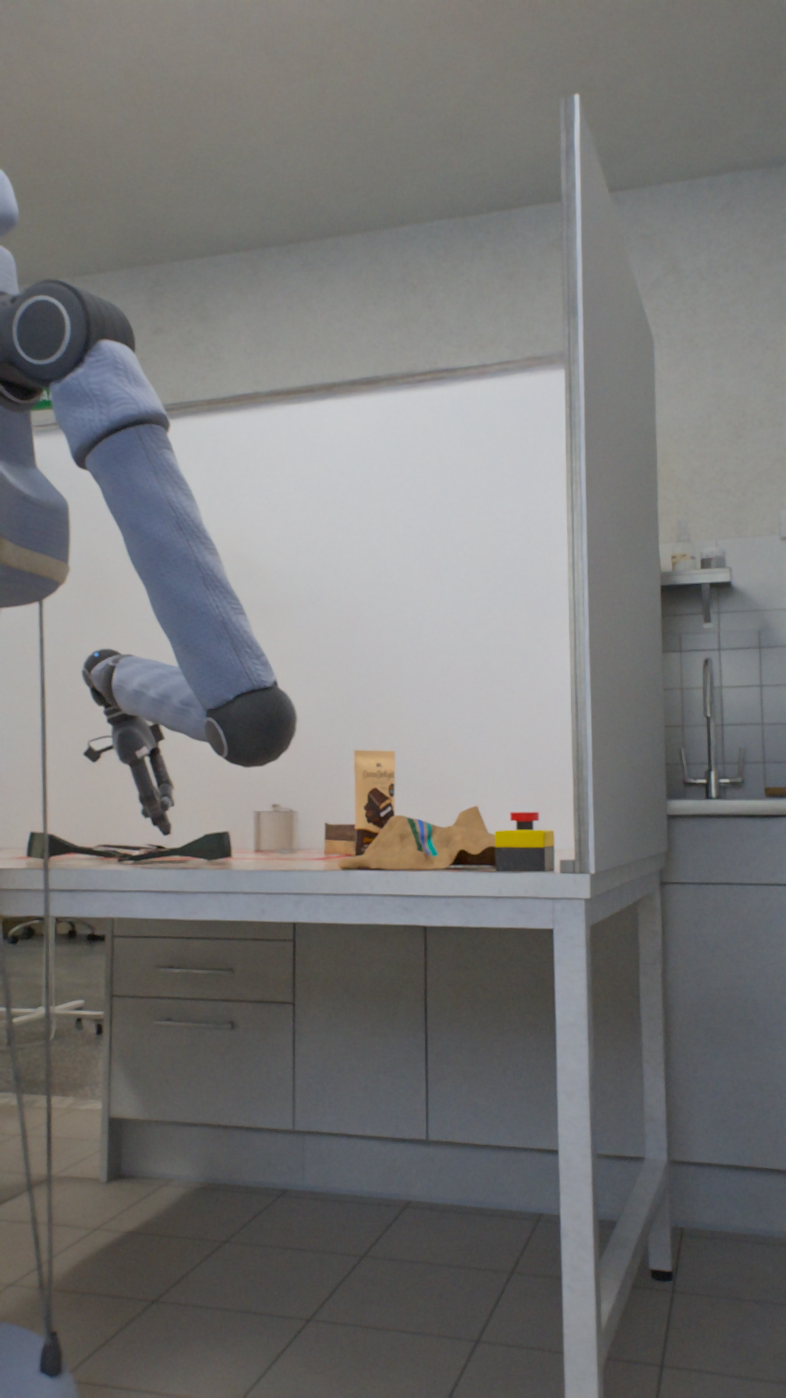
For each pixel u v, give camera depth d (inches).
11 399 63.04
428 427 101.63
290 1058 107.23
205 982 110.32
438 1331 79.25
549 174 125.62
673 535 124.09
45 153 121.38
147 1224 100.08
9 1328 64.01
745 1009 96.35
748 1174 97.58
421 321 134.55
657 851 85.12
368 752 72.18
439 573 100.11
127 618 109.88
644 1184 82.21
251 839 103.69
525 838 61.87
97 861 79.08
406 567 101.15
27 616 113.57
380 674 101.07
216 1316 81.89
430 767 98.84
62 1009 192.08
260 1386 72.05
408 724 99.82
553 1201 101.87
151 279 145.38
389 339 135.50
